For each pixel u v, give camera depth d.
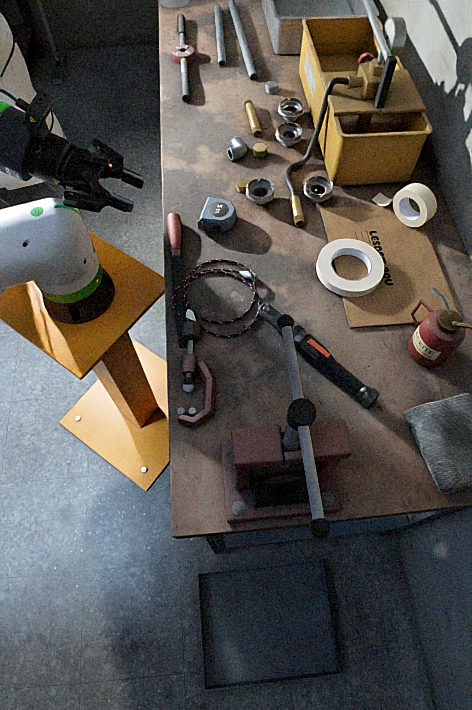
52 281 0.861
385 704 1.260
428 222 0.964
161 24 1.329
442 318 0.728
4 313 0.992
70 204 0.722
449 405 0.753
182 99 1.140
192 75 1.206
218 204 0.937
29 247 0.787
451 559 1.102
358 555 1.447
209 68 1.221
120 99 2.529
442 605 1.166
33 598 1.383
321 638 1.338
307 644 1.330
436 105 0.992
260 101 1.154
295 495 0.657
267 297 0.872
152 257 2.003
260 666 1.304
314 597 1.390
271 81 1.162
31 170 0.718
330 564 1.435
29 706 1.252
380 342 0.828
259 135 1.085
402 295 0.870
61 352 0.948
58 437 1.623
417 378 0.795
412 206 0.979
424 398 0.777
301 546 1.460
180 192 1.001
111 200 0.737
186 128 1.102
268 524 0.682
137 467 1.563
